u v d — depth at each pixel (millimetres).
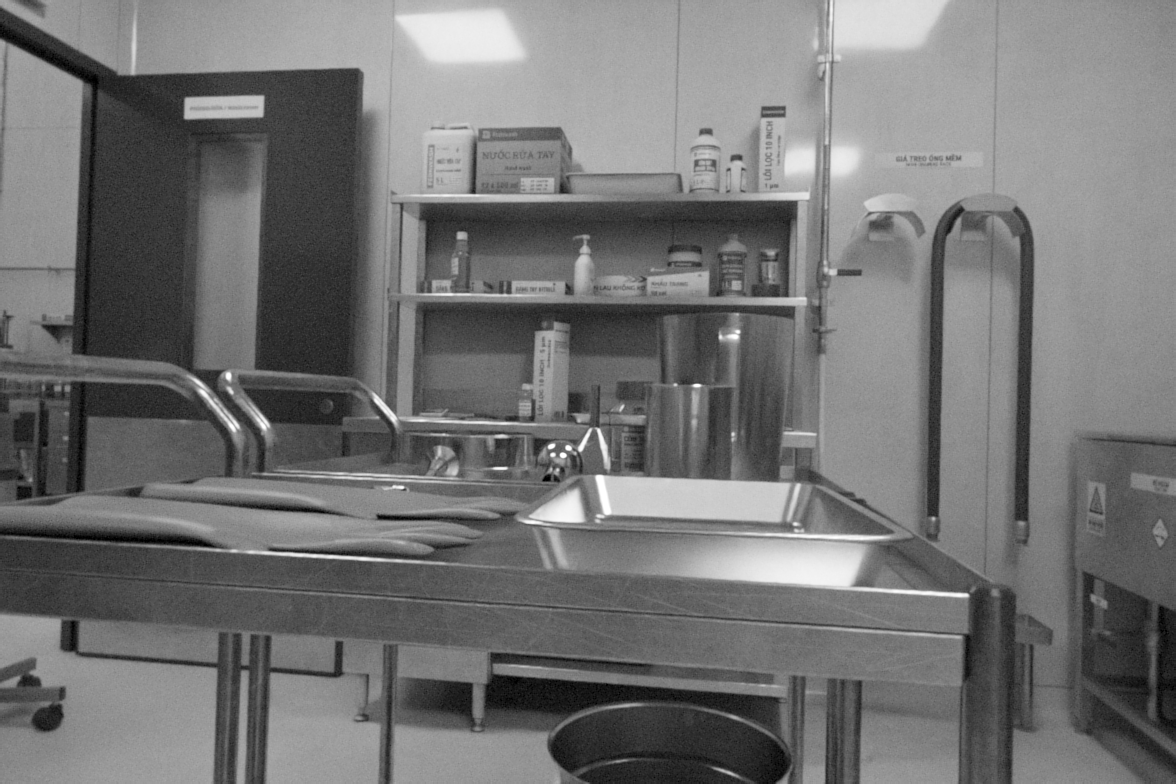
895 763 2268
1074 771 2251
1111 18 2659
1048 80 2683
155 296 2947
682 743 1273
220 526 608
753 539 481
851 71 2775
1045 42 2687
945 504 2703
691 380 1115
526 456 1211
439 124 2810
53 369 747
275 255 2883
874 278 2750
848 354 2758
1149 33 2641
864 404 2747
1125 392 2630
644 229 2867
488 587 452
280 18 3084
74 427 3026
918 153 2737
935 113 2733
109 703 2532
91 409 2975
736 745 1231
